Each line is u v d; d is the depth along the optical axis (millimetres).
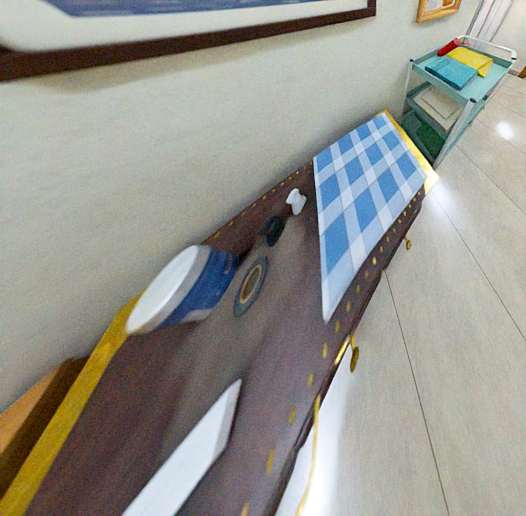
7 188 296
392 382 578
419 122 1191
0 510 359
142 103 315
